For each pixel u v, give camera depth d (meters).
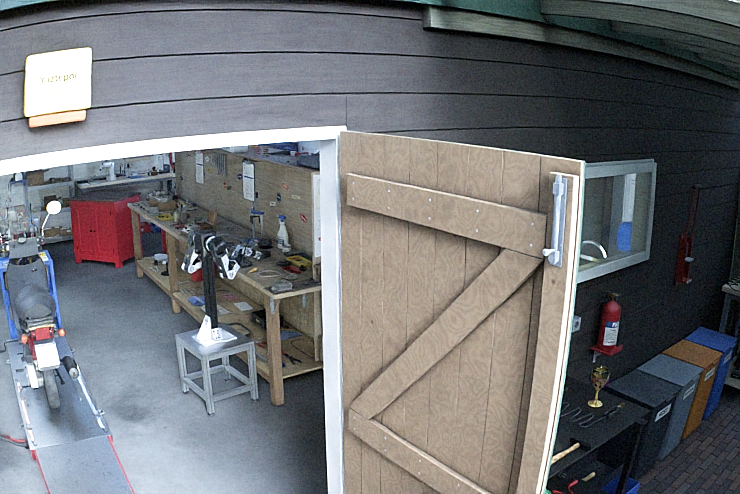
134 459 3.562
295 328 5.210
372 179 1.885
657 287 3.578
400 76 2.143
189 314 6.097
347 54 2.004
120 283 7.015
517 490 1.558
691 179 3.620
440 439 1.833
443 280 1.724
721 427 3.677
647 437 3.138
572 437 2.407
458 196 1.603
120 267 7.632
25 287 3.860
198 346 4.189
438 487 1.840
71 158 1.568
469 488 1.721
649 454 3.244
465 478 1.754
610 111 2.912
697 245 3.863
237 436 3.934
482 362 1.642
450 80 2.275
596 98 2.823
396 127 2.180
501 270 1.514
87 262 7.860
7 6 1.261
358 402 2.140
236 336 4.378
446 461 1.824
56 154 1.539
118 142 1.641
